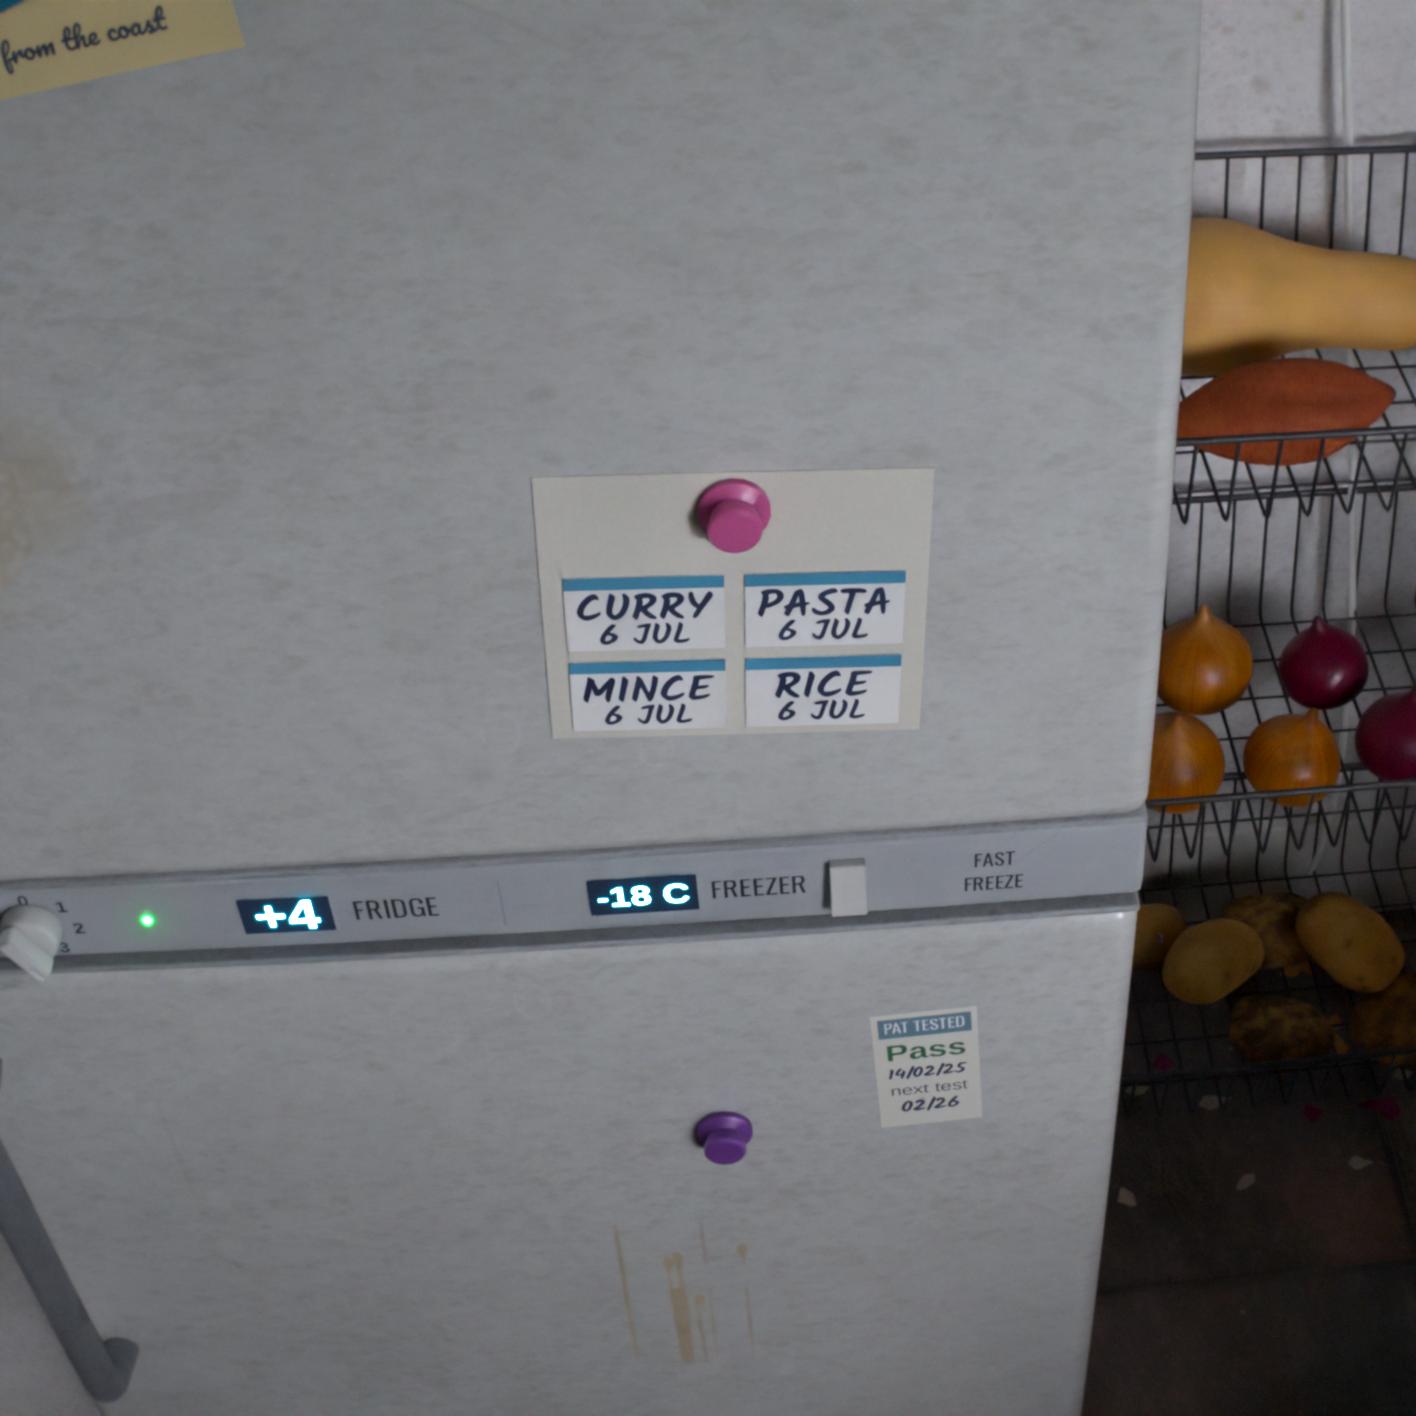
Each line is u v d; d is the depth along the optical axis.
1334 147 1.434
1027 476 0.827
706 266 0.765
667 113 0.727
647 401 0.801
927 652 0.881
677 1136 1.078
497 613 0.862
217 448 0.808
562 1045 1.031
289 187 0.739
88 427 0.799
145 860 0.945
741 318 0.779
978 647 0.881
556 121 0.727
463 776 0.918
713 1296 1.172
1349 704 1.731
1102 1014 1.029
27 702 0.885
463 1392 1.233
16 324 0.769
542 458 0.816
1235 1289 1.659
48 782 0.914
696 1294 1.170
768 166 0.741
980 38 0.712
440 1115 1.063
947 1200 1.121
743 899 0.976
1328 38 1.417
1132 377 0.800
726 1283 1.164
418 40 0.706
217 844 0.940
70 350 0.777
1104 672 0.891
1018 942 0.994
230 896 0.966
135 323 0.771
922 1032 1.032
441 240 0.755
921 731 0.909
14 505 0.821
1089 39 0.712
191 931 0.980
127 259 0.754
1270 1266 1.673
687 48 0.712
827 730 0.905
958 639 0.878
